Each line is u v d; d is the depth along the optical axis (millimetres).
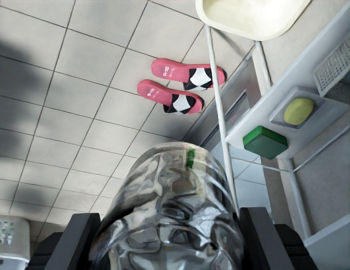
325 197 947
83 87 1519
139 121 1691
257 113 919
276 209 1121
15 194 2098
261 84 1318
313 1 1169
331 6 1090
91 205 2234
